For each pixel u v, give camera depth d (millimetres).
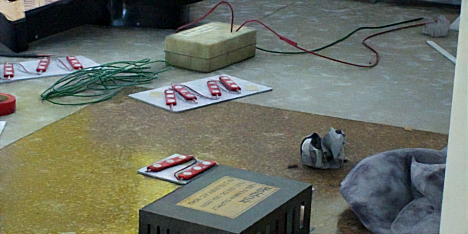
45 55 1969
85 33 2148
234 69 1951
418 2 2538
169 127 1638
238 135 1617
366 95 1835
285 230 1287
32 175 1433
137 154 1524
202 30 1991
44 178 1425
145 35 2153
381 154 1372
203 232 1160
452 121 554
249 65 1980
